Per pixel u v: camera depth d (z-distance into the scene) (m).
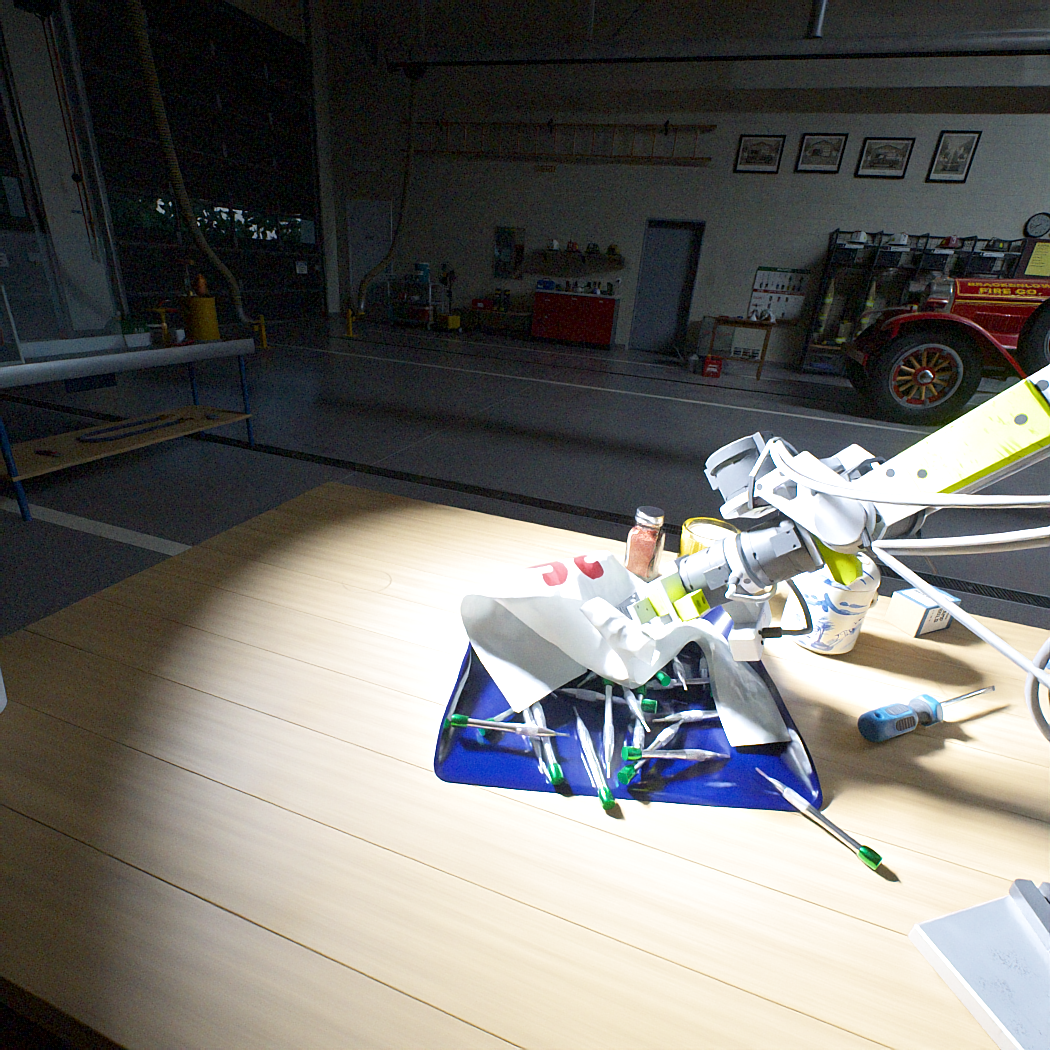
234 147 8.961
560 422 5.296
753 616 0.564
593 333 10.246
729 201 9.272
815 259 9.185
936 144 8.222
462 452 4.250
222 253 9.134
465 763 0.519
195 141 8.334
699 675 0.645
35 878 0.402
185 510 2.994
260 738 0.532
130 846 0.429
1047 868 0.469
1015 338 6.160
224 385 5.645
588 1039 0.342
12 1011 0.629
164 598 0.726
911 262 8.775
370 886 0.415
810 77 8.396
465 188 10.507
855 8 7.978
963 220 8.430
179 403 4.909
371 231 11.374
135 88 7.418
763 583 0.538
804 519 0.474
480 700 0.585
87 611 0.689
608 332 10.157
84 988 0.346
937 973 0.390
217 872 0.416
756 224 9.268
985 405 0.359
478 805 0.484
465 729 0.552
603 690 0.612
